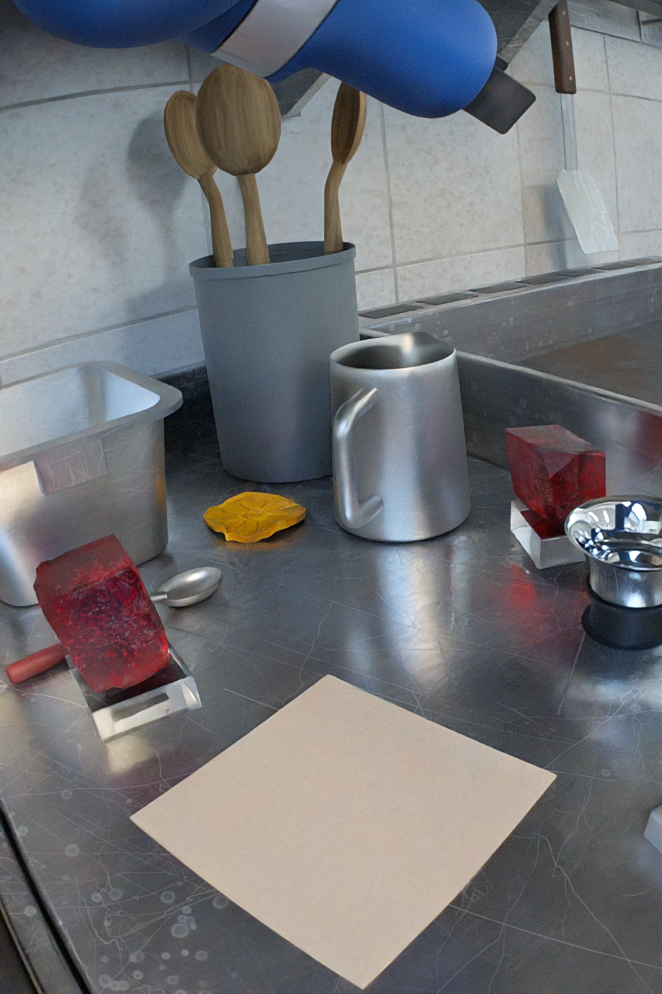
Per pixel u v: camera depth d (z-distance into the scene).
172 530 0.510
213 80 0.420
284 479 0.560
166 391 0.456
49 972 0.207
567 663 0.344
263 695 0.347
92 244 0.577
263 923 0.230
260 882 0.246
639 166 0.940
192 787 0.293
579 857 0.240
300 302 0.506
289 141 0.645
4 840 0.266
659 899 0.214
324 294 0.513
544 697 0.324
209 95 0.424
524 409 0.519
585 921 0.213
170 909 0.236
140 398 0.477
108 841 0.267
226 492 0.557
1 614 0.427
